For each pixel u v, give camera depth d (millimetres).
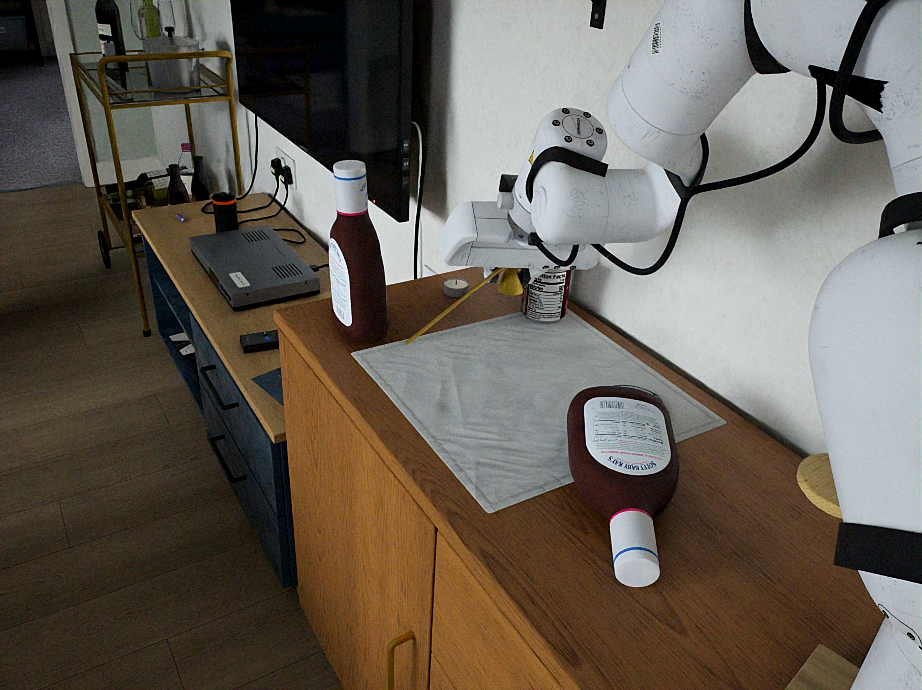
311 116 1717
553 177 752
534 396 969
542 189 756
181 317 2132
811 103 803
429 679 926
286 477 1464
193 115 3077
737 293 942
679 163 657
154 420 2218
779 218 867
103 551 1786
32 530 1830
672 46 553
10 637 1576
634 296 1102
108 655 1552
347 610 1157
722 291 962
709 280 976
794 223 852
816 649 643
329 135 1654
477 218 897
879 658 480
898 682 461
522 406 949
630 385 996
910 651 450
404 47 1307
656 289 1061
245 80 2063
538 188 765
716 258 958
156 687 1497
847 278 366
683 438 909
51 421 2190
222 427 1779
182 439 2151
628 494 749
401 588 928
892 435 351
